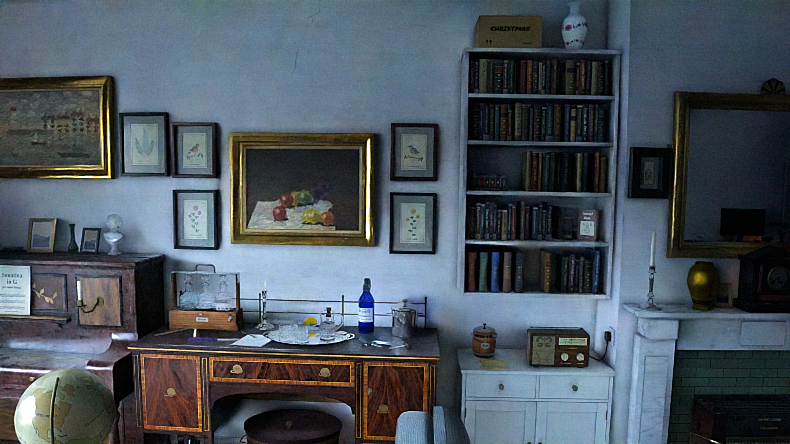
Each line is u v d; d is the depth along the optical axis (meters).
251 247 3.225
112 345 2.899
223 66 3.142
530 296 2.930
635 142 2.738
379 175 3.157
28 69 3.192
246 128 3.167
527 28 2.832
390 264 3.198
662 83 2.707
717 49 2.681
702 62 2.690
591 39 3.041
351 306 3.230
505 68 2.865
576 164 2.930
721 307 2.715
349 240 3.156
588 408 2.812
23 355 2.864
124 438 3.003
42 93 3.183
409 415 1.708
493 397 2.831
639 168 2.706
